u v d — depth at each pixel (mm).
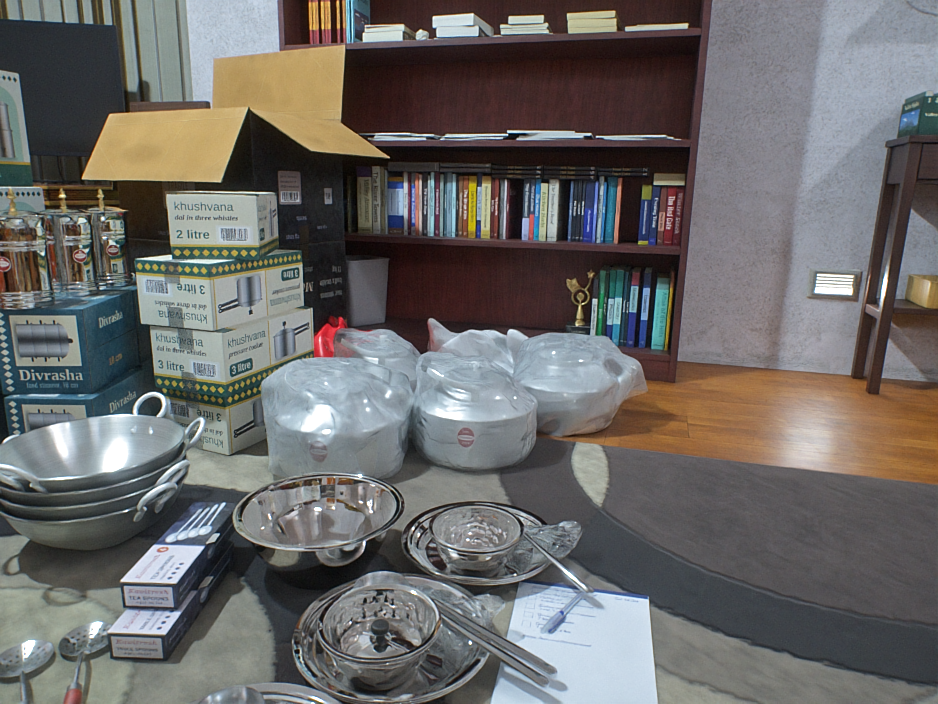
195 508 1167
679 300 2278
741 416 2004
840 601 1082
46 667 899
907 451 1753
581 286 2677
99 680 877
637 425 1907
